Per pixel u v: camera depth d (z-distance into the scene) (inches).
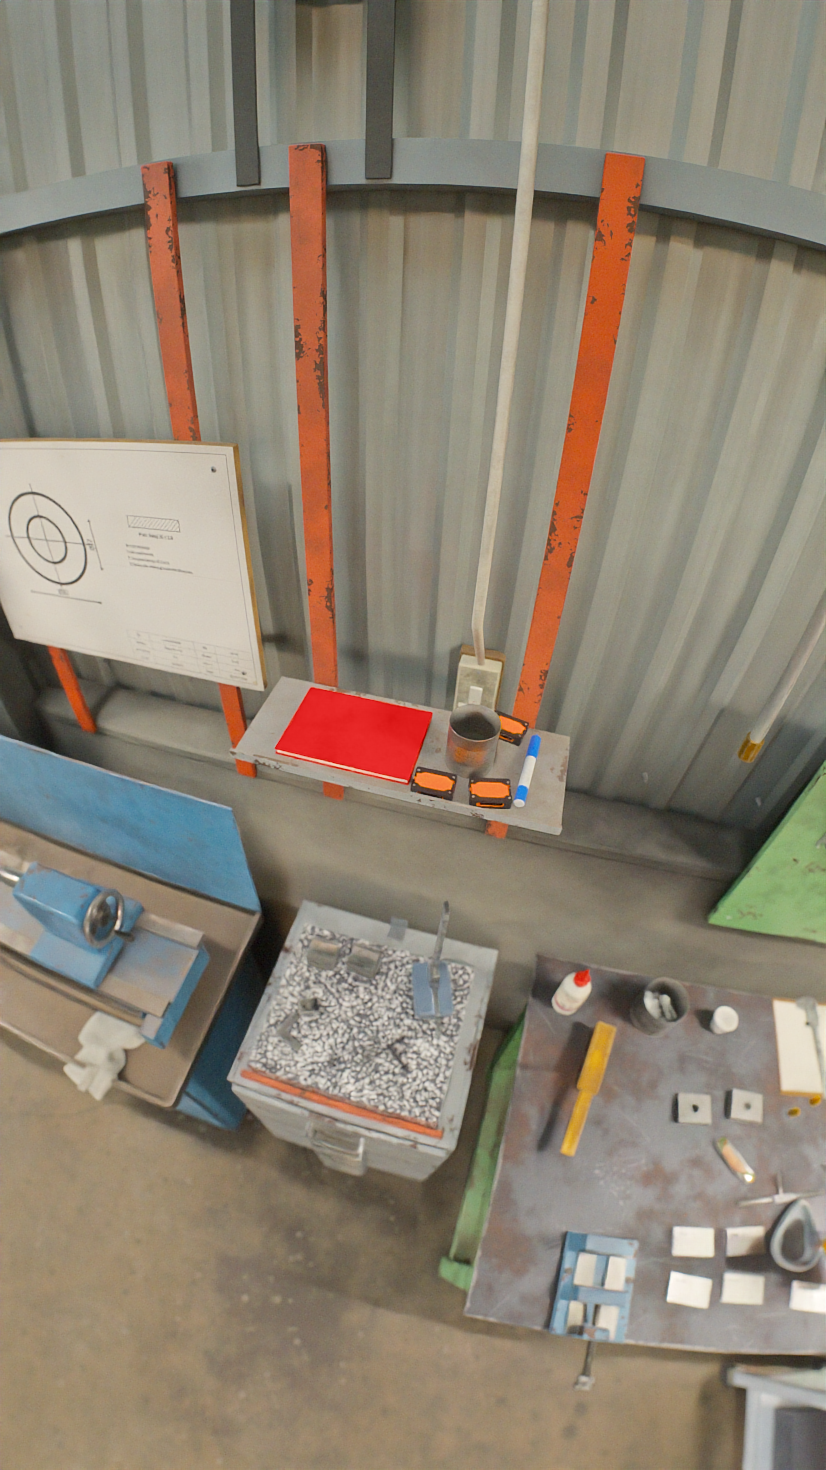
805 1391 30.27
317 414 28.24
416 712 38.00
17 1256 49.77
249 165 21.04
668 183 17.92
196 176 21.87
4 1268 48.39
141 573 37.44
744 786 44.10
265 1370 44.42
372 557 38.46
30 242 28.85
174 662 42.24
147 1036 42.59
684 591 33.65
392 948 51.15
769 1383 34.67
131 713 54.34
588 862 46.57
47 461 33.28
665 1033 44.74
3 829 62.36
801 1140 36.83
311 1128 48.07
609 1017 46.07
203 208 25.91
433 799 32.91
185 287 29.66
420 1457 38.00
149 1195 57.83
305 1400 42.28
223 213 26.17
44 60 20.88
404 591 40.46
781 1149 36.55
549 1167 37.29
